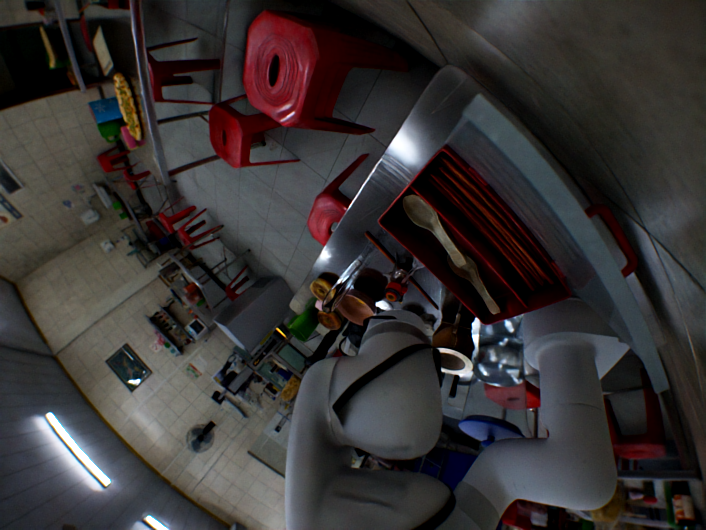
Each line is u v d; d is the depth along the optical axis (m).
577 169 0.200
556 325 0.243
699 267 0.053
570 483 0.125
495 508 0.174
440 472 2.277
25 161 1.697
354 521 0.089
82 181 2.670
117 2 0.296
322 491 0.109
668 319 0.164
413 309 0.480
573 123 0.106
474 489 0.193
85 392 2.367
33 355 1.885
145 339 3.226
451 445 3.255
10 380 1.275
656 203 0.068
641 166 0.062
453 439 2.984
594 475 0.114
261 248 2.259
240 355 3.522
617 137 0.066
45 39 0.571
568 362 0.211
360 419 0.122
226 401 3.330
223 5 0.784
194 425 2.964
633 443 0.590
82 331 2.688
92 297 3.033
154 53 1.229
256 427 3.382
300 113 0.516
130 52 0.414
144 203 4.077
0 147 1.318
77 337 2.628
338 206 0.782
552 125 0.155
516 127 0.191
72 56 0.667
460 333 0.374
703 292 0.057
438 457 2.574
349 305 0.569
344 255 0.493
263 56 0.449
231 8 0.784
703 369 0.089
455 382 0.492
